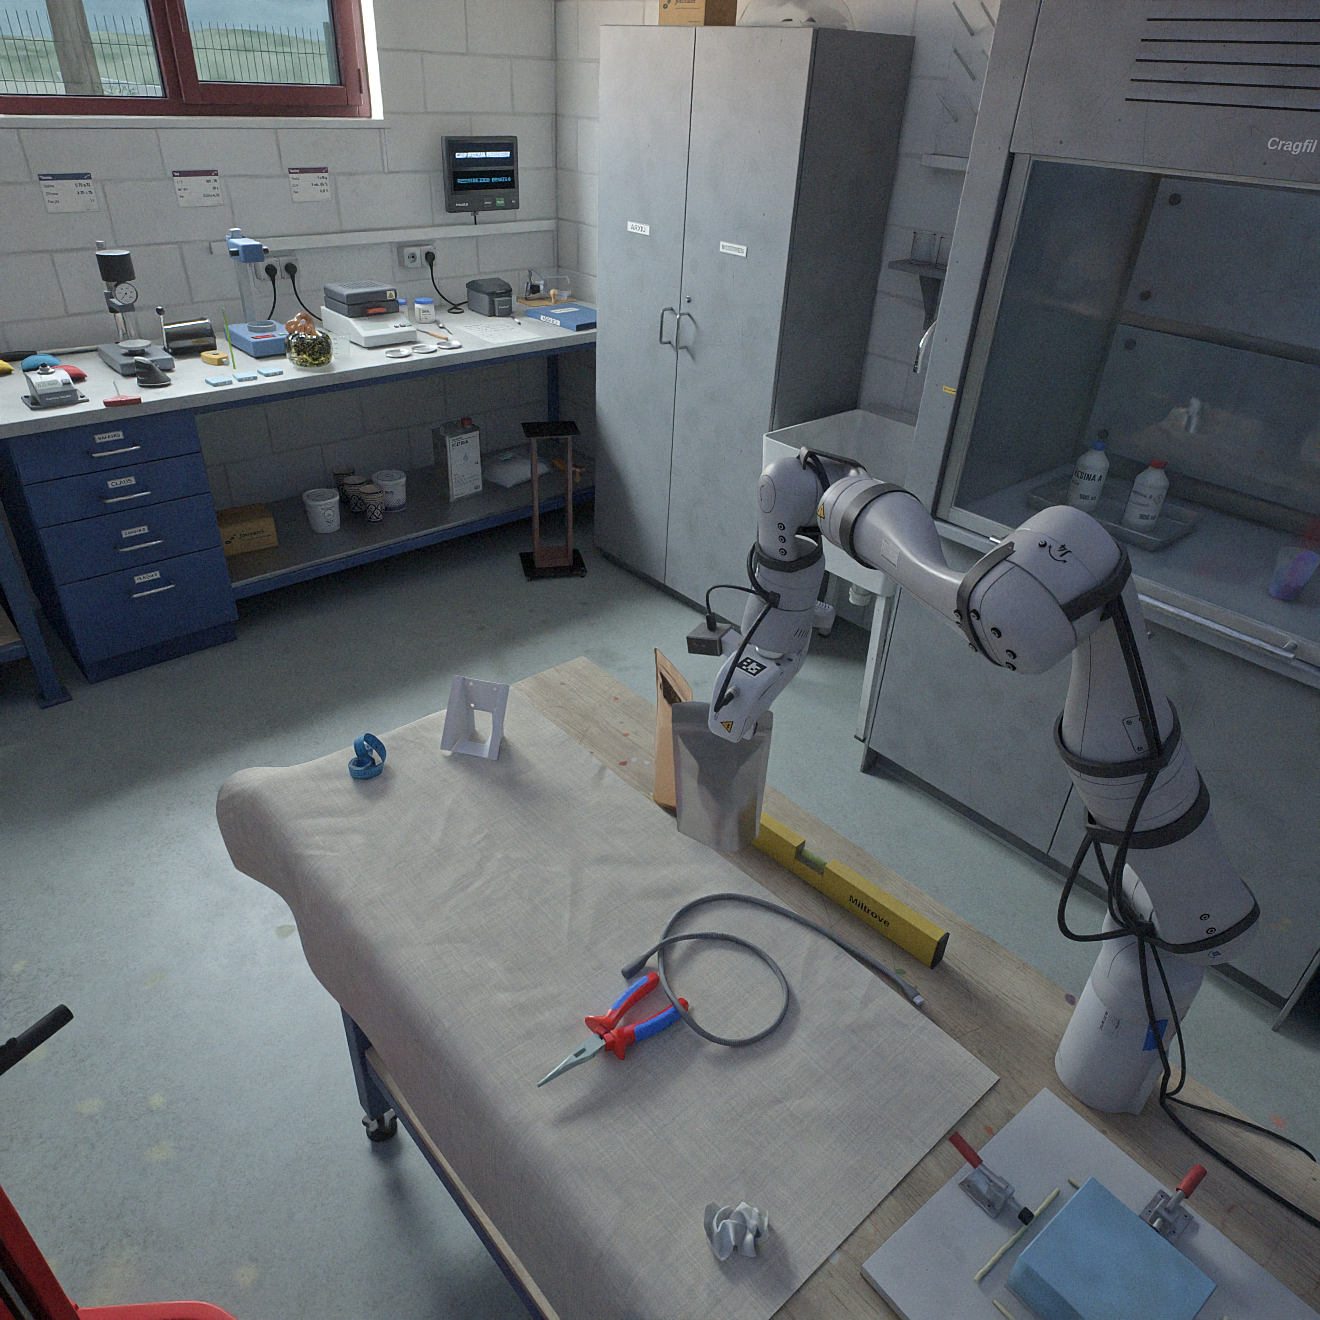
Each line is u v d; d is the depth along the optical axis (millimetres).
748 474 3169
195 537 3063
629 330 3383
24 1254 940
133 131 3055
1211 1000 2216
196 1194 1741
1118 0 1675
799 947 1194
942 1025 1108
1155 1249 836
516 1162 970
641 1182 933
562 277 4088
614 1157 952
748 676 994
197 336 3149
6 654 2852
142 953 2194
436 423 4247
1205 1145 989
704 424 3250
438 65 3592
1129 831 754
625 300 3348
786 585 971
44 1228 1680
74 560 2851
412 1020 1102
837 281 2946
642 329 3330
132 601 3018
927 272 2811
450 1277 1642
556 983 1132
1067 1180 941
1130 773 736
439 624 3520
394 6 3404
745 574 3341
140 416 2801
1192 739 2071
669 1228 896
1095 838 819
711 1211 908
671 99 2895
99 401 2743
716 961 1170
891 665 2653
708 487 3339
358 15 3425
